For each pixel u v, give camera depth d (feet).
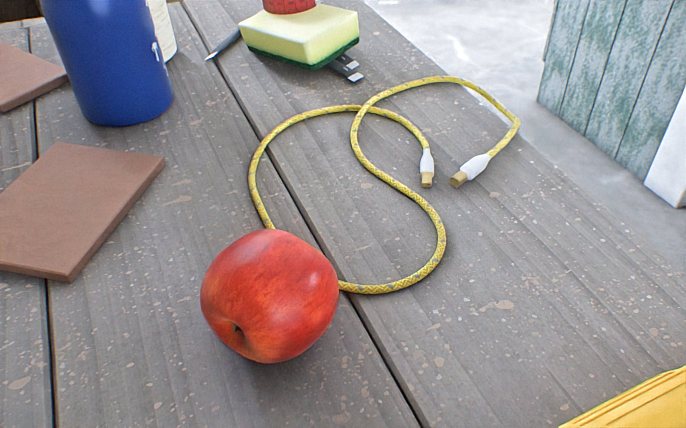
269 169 1.393
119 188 1.312
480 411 0.914
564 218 1.236
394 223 1.240
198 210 1.289
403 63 1.764
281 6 1.751
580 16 5.665
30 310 1.093
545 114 6.457
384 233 1.218
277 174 1.388
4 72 1.728
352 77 1.682
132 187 1.314
